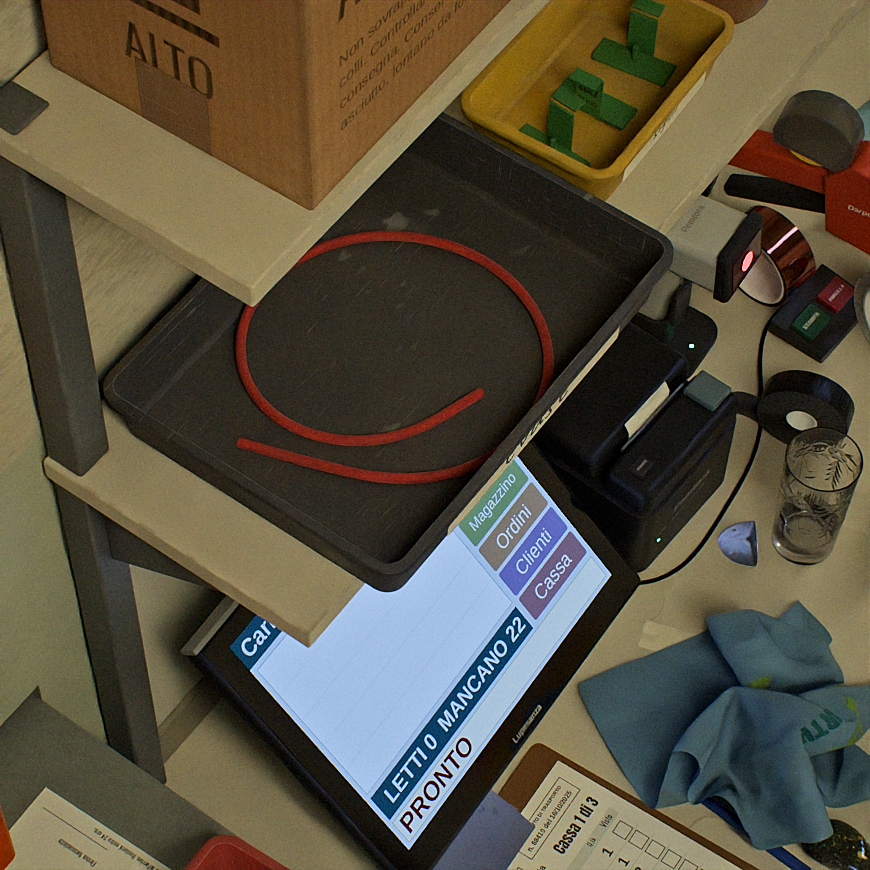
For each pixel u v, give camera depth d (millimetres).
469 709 1959
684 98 1749
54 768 1750
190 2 1207
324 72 1207
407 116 1319
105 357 1604
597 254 1687
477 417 1613
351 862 1974
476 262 1683
